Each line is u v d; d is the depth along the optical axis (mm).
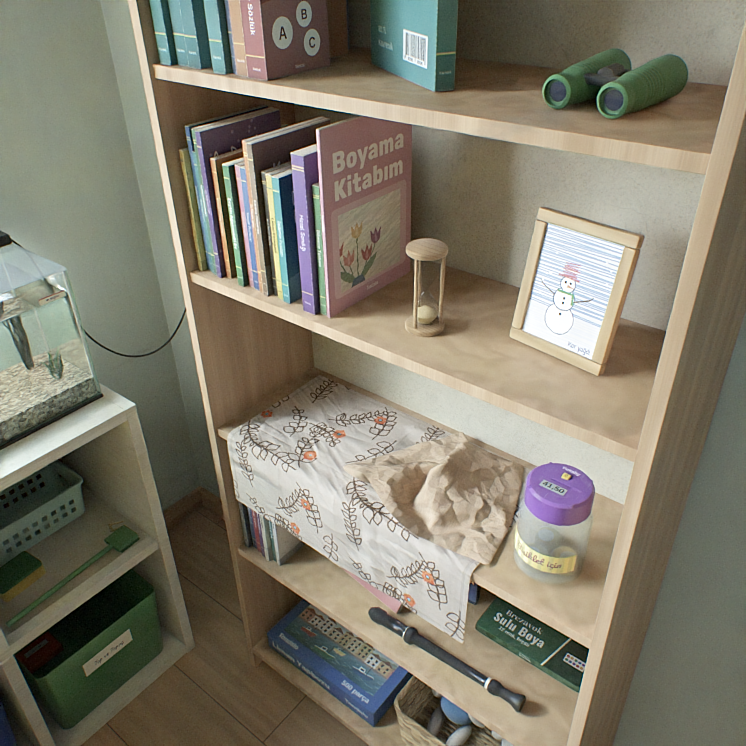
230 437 1335
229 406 1365
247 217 1048
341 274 1017
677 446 847
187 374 1959
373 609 1362
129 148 1644
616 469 1141
